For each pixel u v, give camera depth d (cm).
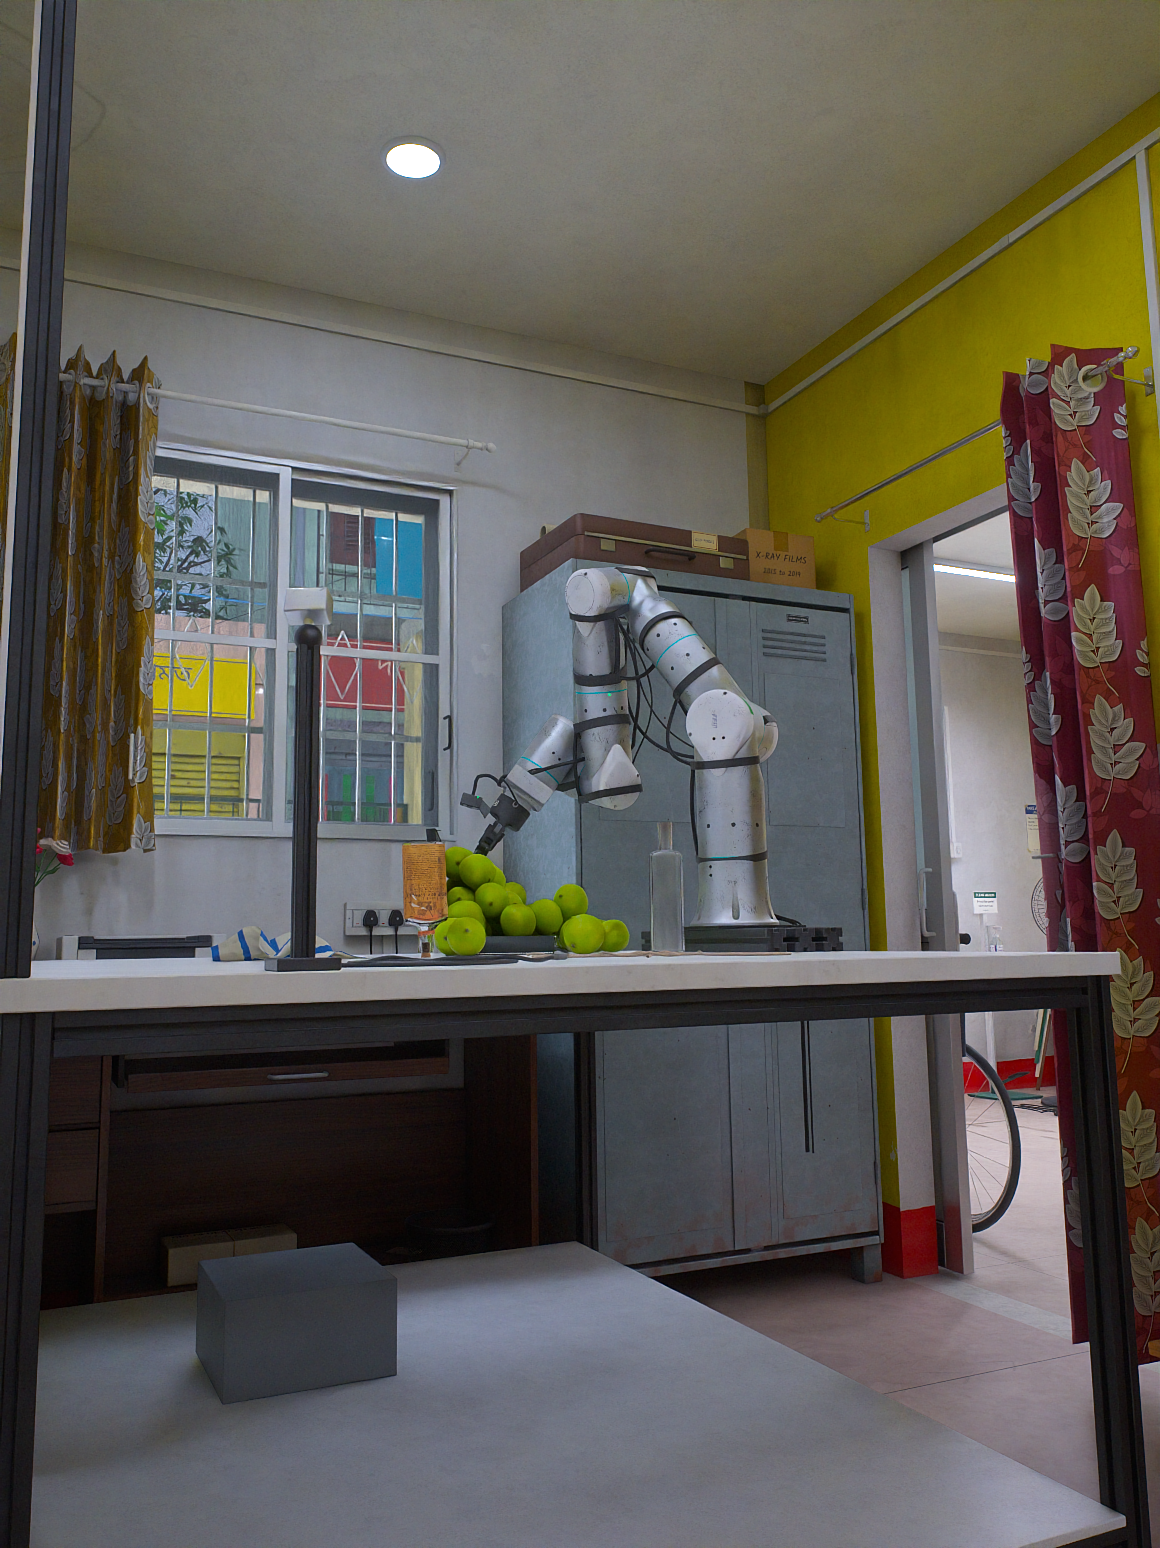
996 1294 315.6
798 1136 322.7
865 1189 329.5
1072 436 267.7
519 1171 298.2
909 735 357.0
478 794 351.7
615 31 252.4
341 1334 193.7
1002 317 314.0
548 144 287.9
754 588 340.5
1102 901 250.6
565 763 248.0
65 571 298.5
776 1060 323.2
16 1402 98.6
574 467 379.6
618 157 293.1
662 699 323.2
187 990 107.4
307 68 261.8
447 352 365.0
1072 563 262.0
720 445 404.0
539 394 377.8
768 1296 316.8
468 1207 329.1
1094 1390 150.7
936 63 263.0
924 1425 173.4
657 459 392.8
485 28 251.0
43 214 111.0
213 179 299.2
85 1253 276.0
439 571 357.4
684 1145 308.4
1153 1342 210.6
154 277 332.4
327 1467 162.4
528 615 342.5
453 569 356.5
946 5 246.6
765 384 414.4
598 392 386.9
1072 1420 233.3
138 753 296.0
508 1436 171.7
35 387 108.8
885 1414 177.6
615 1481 156.9
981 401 319.5
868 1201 329.4
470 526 362.0
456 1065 338.3
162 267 333.7
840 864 340.3
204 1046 108.3
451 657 354.4
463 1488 155.5
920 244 331.8
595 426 384.7
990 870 747.0
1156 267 270.6
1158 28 253.8
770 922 215.9
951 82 268.9
